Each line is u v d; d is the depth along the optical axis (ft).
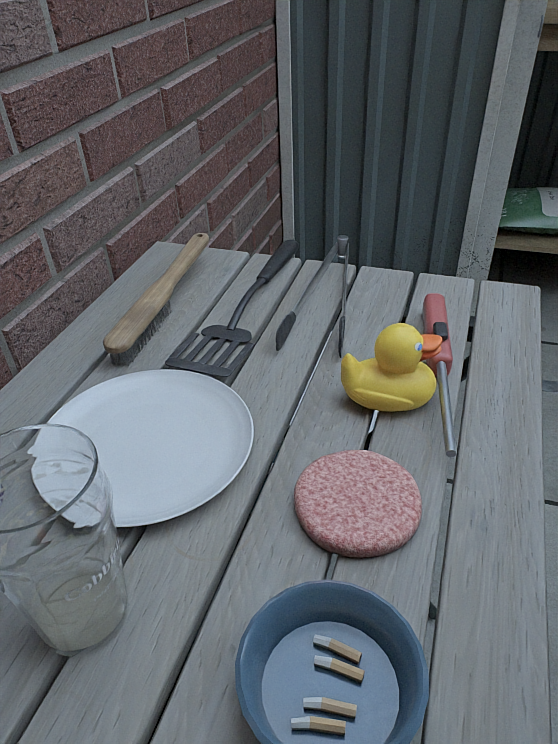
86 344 2.288
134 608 1.427
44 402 2.030
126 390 2.009
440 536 4.333
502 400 1.949
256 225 4.638
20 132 2.145
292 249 2.745
